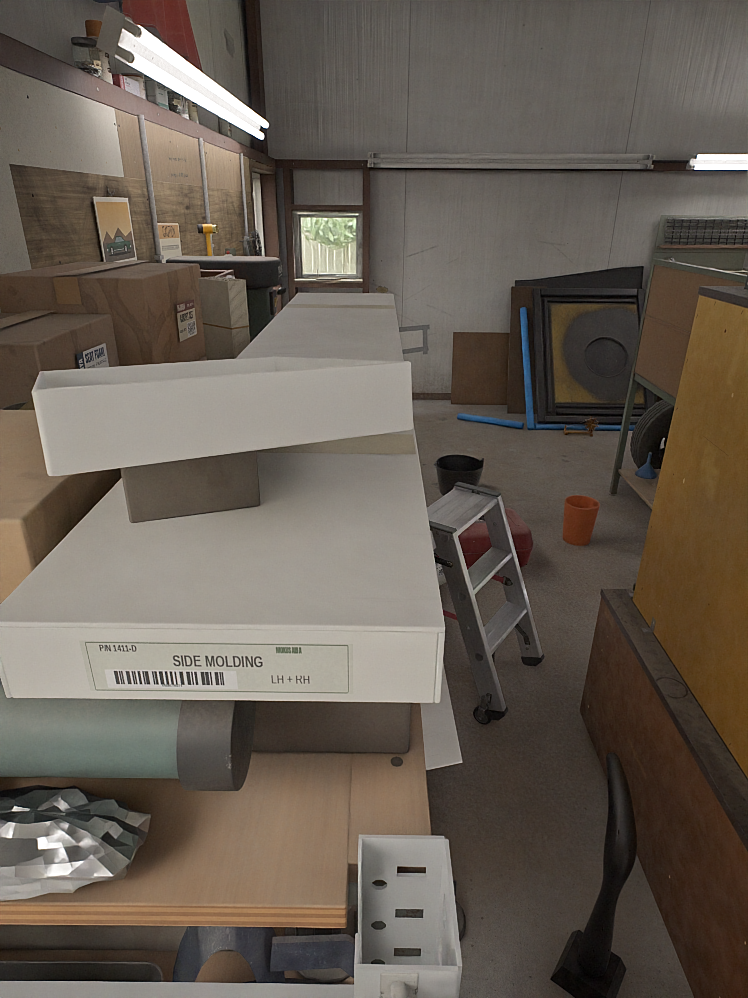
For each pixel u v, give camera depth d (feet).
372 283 20.152
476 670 8.002
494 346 20.824
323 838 1.260
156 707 1.166
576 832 6.707
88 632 0.968
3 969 2.780
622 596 7.124
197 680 1.004
